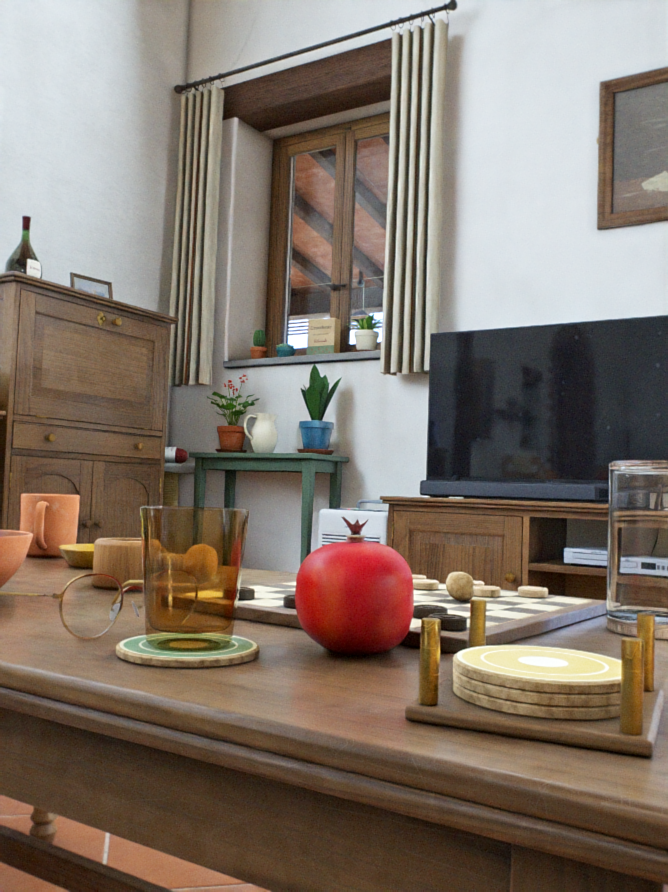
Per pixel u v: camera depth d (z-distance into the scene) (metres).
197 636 0.583
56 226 3.578
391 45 3.613
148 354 3.478
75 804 0.524
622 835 0.309
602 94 3.080
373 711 0.425
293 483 3.747
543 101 3.232
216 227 3.983
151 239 4.062
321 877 0.425
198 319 3.960
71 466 3.133
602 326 2.793
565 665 0.430
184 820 0.476
